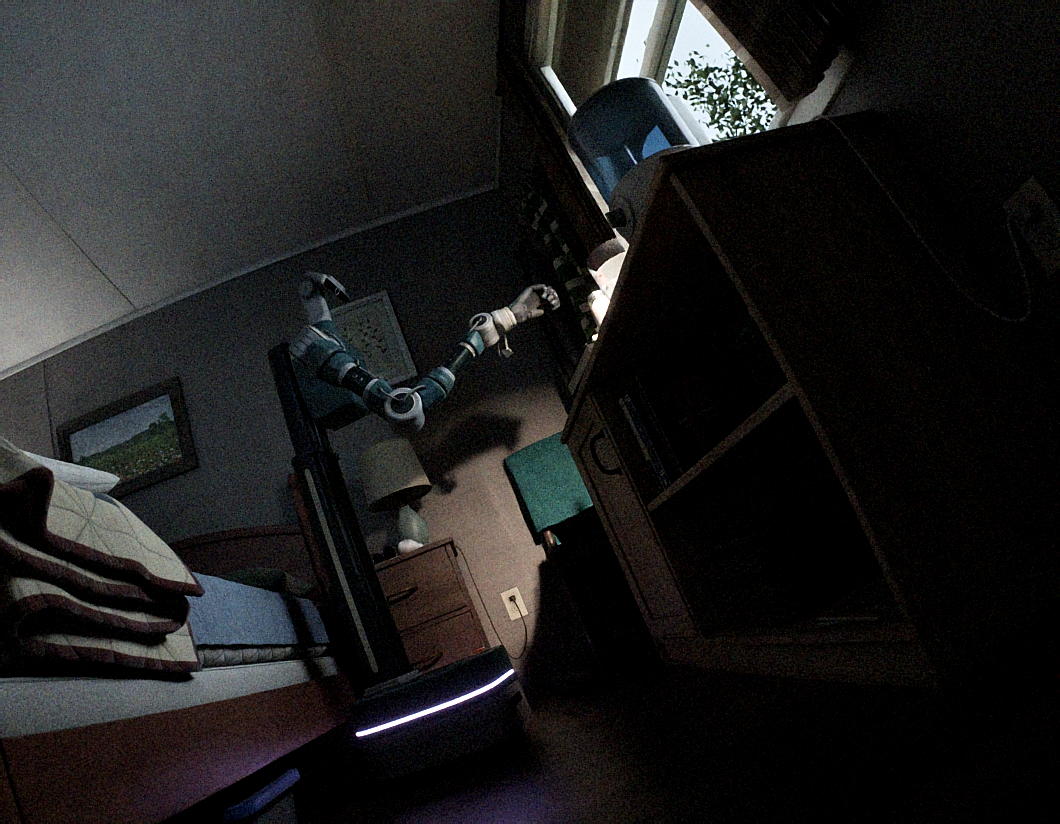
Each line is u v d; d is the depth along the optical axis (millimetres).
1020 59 583
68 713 614
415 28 2055
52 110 1665
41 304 2405
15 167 1767
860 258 755
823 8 780
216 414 2629
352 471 2579
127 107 1814
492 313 1738
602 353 1318
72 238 2188
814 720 734
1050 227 636
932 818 380
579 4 1635
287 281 2852
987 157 695
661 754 906
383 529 2509
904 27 726
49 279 2307
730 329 1508
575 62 1817
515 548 2510
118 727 665
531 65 2051
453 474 2596
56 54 1506
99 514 770
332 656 2052
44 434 2553
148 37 1627
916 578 623
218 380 2679
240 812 937
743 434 876
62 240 2164
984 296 752
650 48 1475
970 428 685
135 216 2264
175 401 2612
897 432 678
